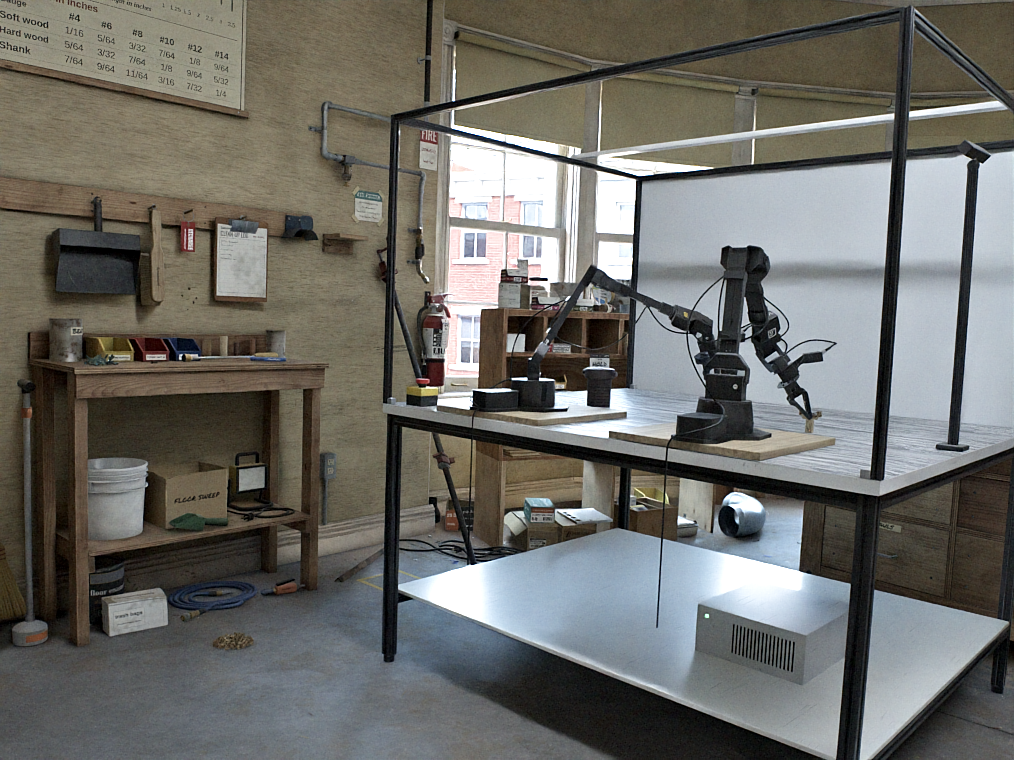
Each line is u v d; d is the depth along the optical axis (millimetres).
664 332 3341
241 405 3385
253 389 2964
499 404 2283
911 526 2922
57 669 2438
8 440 2765
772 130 2540
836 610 2165
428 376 3996
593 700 2391
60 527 2872
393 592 2596
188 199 3152
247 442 3418
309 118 3504
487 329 4009
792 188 2955
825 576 3178
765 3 5106
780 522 4653
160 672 2455
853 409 2832
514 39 4518
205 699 2298
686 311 2353
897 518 2960
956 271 2594
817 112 5162
